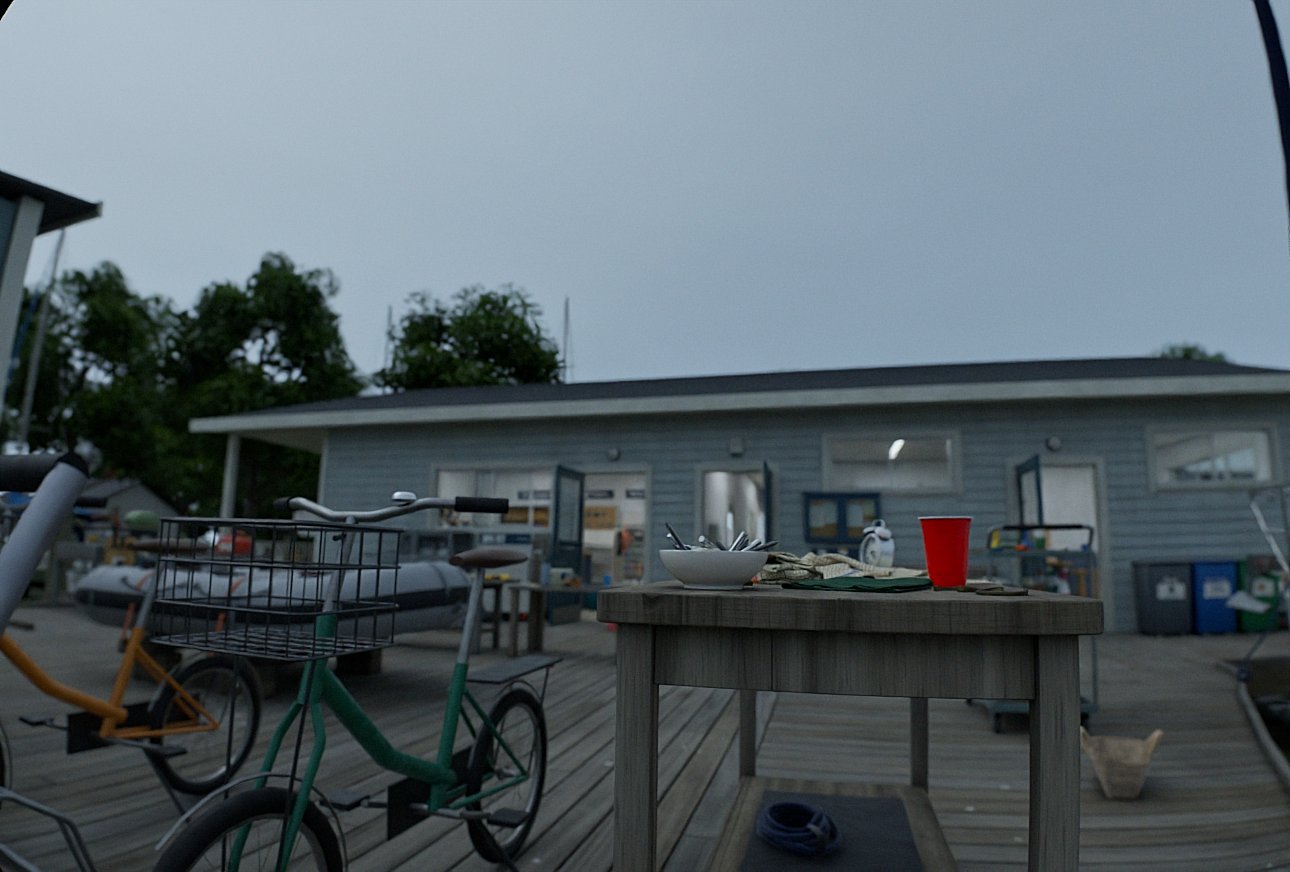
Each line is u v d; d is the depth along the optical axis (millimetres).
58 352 31212
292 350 29863
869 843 1499
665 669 871
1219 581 6963
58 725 1785
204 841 912
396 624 3823
